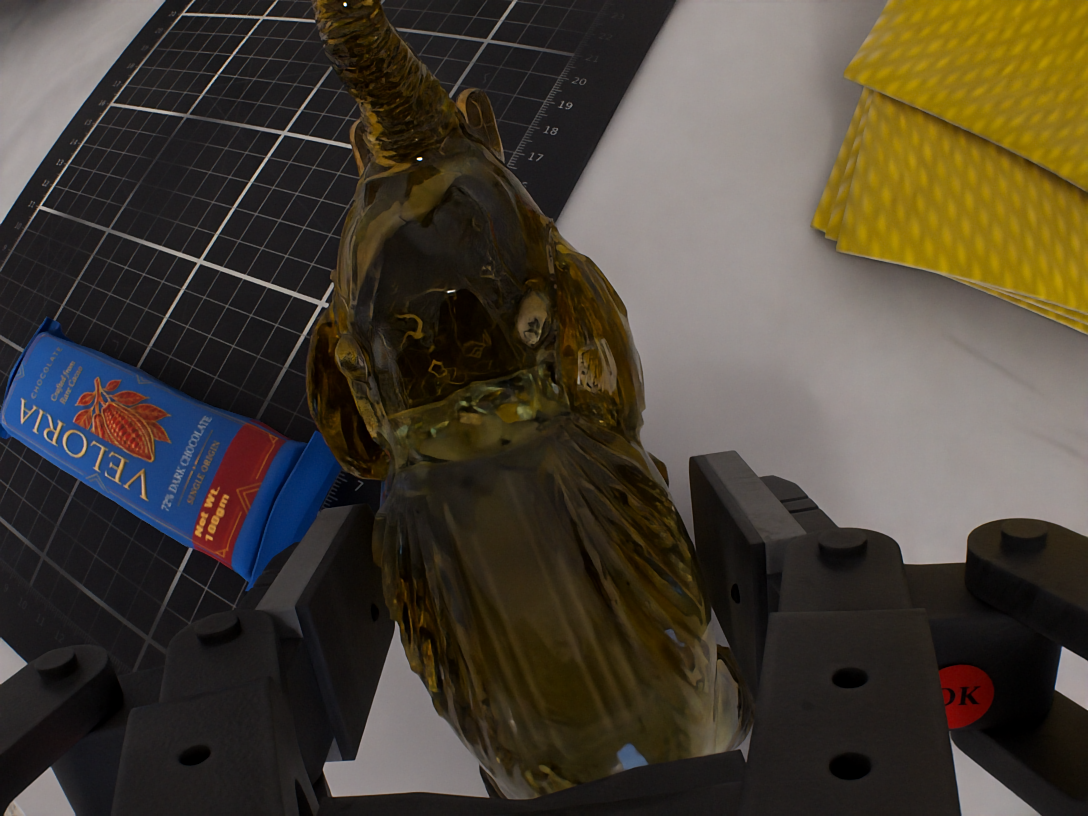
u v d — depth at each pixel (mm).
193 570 187
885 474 164
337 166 224
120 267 231
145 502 171
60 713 64
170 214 234
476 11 238
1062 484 154
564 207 206
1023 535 68
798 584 71
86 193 250
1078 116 156
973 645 69
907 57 173
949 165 167
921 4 174
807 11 215
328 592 93
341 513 114
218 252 223
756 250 190
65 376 189
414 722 166
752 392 177
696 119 208
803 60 209
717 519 102
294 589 89
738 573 93
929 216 164
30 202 259
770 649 53
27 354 196
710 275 190
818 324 180
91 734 68
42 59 305
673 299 190
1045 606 61
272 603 86
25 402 191
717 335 184
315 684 87
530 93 219
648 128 210
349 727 91
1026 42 163
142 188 243
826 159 195
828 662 50
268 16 263
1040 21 159
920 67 171
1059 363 163
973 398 165
